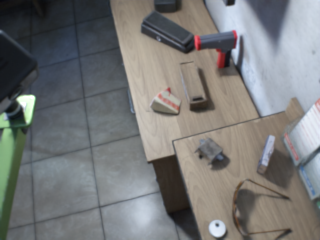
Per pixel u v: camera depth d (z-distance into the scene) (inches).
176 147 34.23
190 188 31.77
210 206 30.68
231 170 32.44
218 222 29.56
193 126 44.44
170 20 52.14
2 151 18.07
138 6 58.53
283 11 31.26
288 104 34.14
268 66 38.49
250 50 42.94
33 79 15.22
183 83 46.91
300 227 28.94
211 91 47.30
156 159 42.36
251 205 30.42
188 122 44.83
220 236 28.96
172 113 45.78
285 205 30.14
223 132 34.77
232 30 44.41
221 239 28.98
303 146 30.75
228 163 32.86
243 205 30.48
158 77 49.37
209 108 45.78
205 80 48.43
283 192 30.82
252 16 39.23
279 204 30.24
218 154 32.55
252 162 32.71
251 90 46.59
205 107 45.92
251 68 44.32
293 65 32.24
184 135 43.81
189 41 50.67
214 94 46.98
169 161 44.97
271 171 32.05
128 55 52.22
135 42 53.66
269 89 39.97
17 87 14.08
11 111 18.56
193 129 44.19
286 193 30.74
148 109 46.43
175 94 47.47
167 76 49.34
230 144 33.96
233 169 32.48
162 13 56.91
